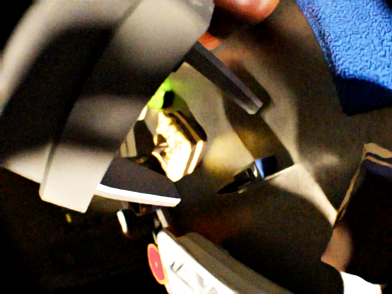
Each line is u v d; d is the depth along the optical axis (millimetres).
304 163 164
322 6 111
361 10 87
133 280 2149
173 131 258
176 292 304
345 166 132
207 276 175
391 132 97
